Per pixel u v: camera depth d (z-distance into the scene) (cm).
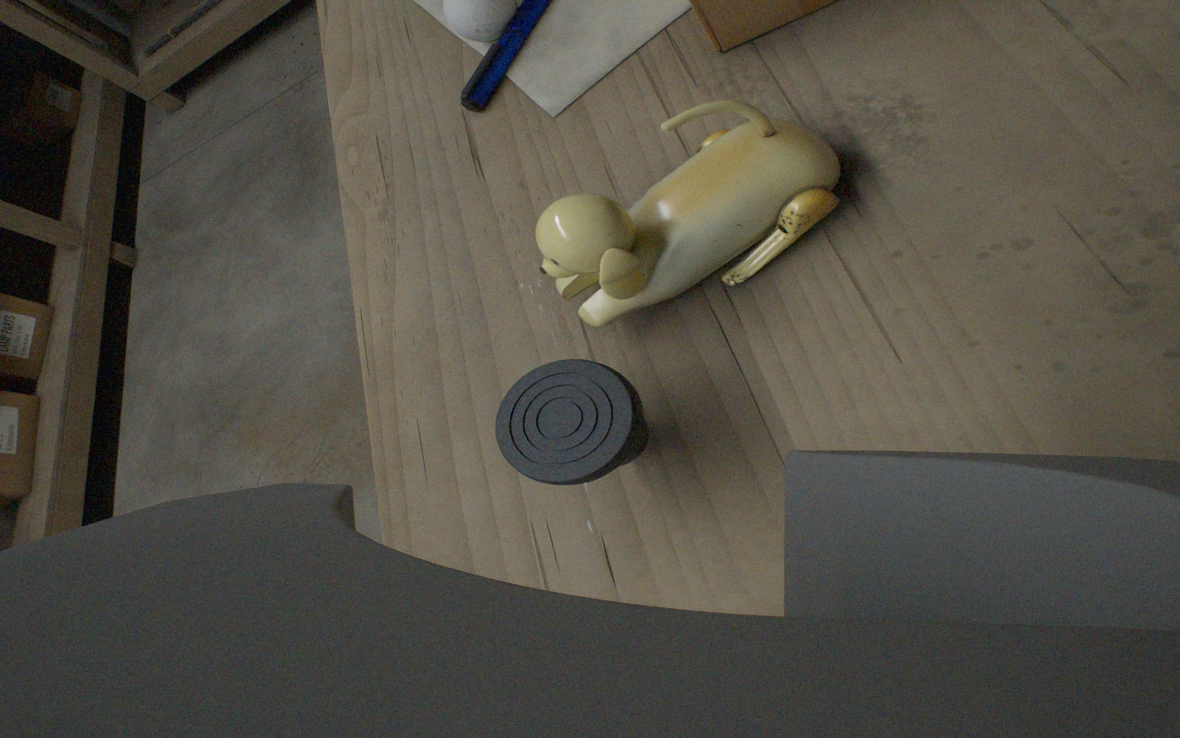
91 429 196.6
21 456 186.6
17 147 286.1
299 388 172.8
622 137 35.2
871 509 7.7
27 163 272.7
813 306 27.2
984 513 6.3
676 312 30.1
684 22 35.9
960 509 6.6
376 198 43.3
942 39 28.5
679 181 27.4
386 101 46.5
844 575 8.1
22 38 282.6
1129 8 25.4
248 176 221.2
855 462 7.8
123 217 254.7
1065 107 25.2
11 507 186.0
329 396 166.4
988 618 6.4
